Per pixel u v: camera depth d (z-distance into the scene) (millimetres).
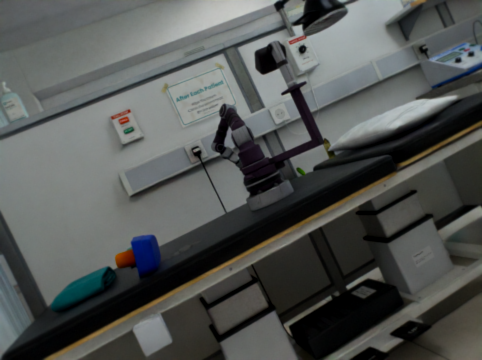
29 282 1725
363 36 2207
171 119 1925
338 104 2139
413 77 2262
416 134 1345
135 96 1894
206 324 1889
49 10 3017
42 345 1019
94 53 3465
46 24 3182
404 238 1573
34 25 3119
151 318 1076
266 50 1199
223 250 1146
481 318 1498
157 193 1883
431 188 2234
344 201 1252
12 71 3290
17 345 1029
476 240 2136
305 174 1878
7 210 1730
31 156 1768
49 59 3375
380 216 1568
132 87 1891
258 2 3858
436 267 1596
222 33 4010
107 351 1780
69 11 3153
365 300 1530
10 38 3141
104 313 1059
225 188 1961
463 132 1376
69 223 1784
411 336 1280
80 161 1814
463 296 1689
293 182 1770
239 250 1157
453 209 2257
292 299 1997
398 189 1608
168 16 3642
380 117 1572
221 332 1390
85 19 3379
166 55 3861
